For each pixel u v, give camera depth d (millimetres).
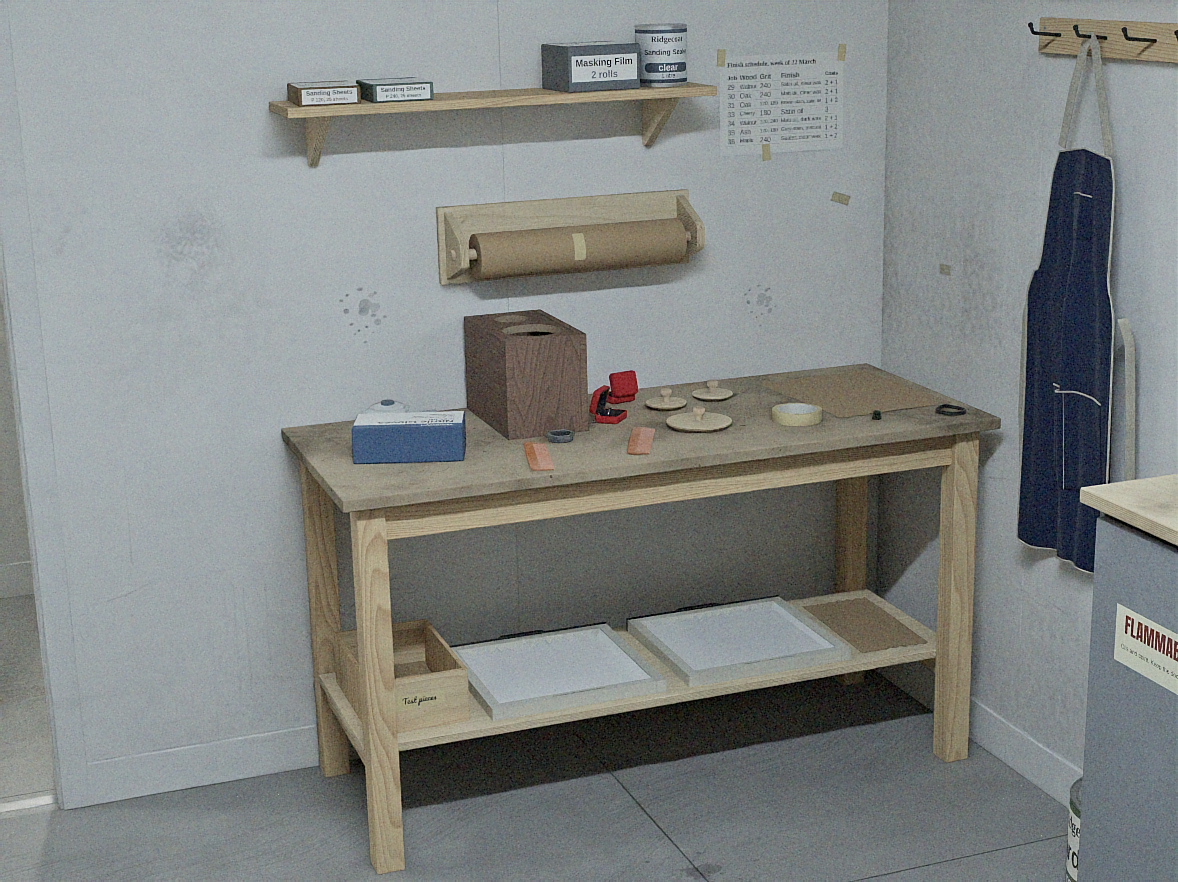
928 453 3676
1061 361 3392
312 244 3652
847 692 4240
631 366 3965
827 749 3943
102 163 3471
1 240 3430
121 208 3503
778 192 3988
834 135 3998
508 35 3689
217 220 3573
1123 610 2720
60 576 3621
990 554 3836
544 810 3695
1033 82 3497
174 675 3769
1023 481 3594
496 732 3530
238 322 3637
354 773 3881
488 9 3662
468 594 3960
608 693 3625
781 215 4004
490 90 3693
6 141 3387
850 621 4021
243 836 3615
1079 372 3383
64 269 3494
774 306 4053
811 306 4085
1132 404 3257
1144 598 2669
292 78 3558
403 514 3308
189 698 3793
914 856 3475
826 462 3597
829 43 3944
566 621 4060
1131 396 3253
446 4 3629
